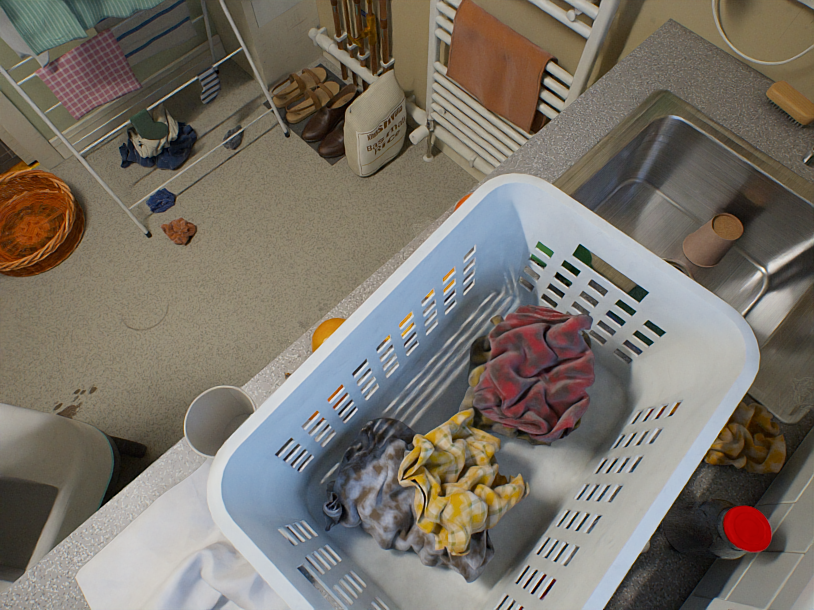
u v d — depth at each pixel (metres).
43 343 1.773
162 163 2.010
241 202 1.980
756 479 0.735
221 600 0.681
